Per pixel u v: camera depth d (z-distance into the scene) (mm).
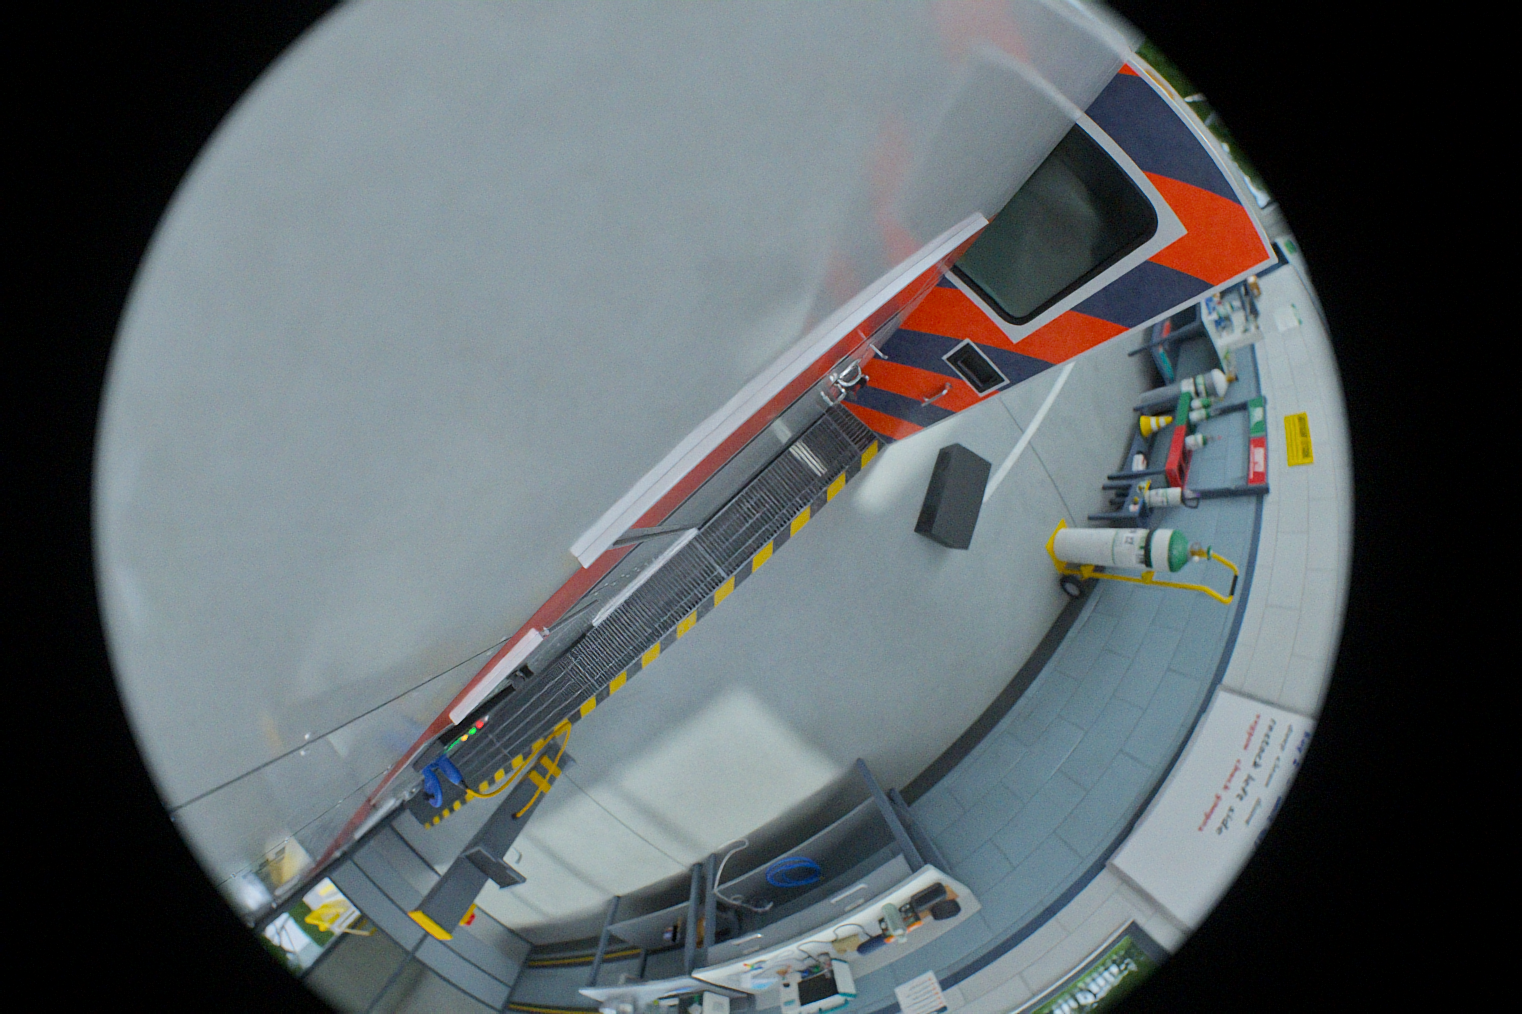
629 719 1603
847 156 81
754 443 592
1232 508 606
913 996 377
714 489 730
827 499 1631
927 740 1578
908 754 1577
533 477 127
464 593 152
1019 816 873
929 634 1602
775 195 84
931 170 119
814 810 1571
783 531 1628
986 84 56
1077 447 1624
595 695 1609
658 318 105
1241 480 565
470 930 1218
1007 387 770
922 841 1105
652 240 72
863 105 59
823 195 97
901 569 1615
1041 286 1666
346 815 263
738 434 399
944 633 1601
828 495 1631
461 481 91
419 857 1520
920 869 751
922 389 1086
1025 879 584
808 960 706
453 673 246
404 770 426
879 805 1198
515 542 160
